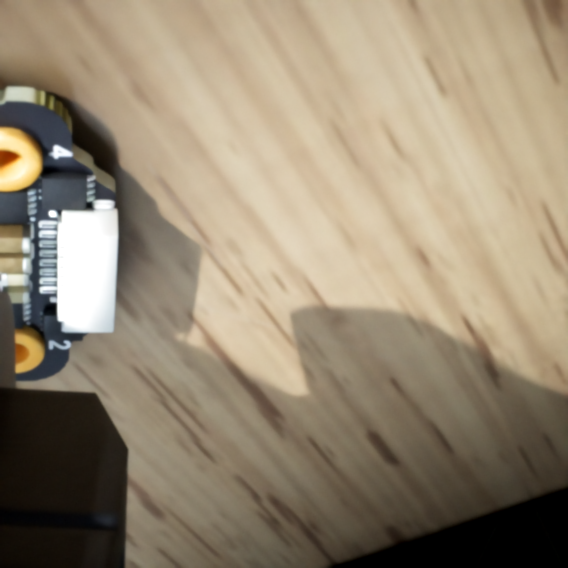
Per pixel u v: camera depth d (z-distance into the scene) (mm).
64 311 94
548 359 114
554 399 119
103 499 54
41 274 95
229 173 93
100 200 90
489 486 129
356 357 111
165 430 116
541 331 111
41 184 88
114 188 90
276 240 99
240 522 129
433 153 94
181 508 126
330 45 86
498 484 129
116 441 58
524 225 101
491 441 123
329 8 84
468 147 94
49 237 92
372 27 85
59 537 51
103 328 96
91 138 89
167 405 113
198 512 126
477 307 108
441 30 86
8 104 83
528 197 99
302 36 85
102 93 87
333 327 108
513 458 126
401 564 133
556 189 98
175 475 121
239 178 94
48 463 56
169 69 86
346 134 92
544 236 102
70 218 89
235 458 120
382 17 85
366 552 136
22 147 84
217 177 94
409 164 95
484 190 98
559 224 101
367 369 112
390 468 124
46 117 84
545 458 126
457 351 112
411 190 97
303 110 90
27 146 84
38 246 93
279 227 98
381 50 87
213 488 124
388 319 108
